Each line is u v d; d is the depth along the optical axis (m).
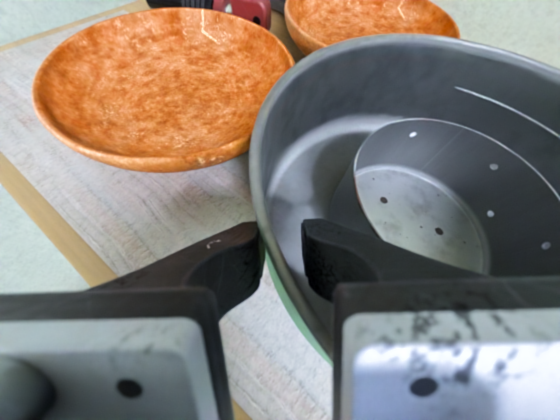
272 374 0.133
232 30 0.253
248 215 0.183
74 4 0.343
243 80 0.246
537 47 0.312
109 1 0.373
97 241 0.165
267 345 0.140
